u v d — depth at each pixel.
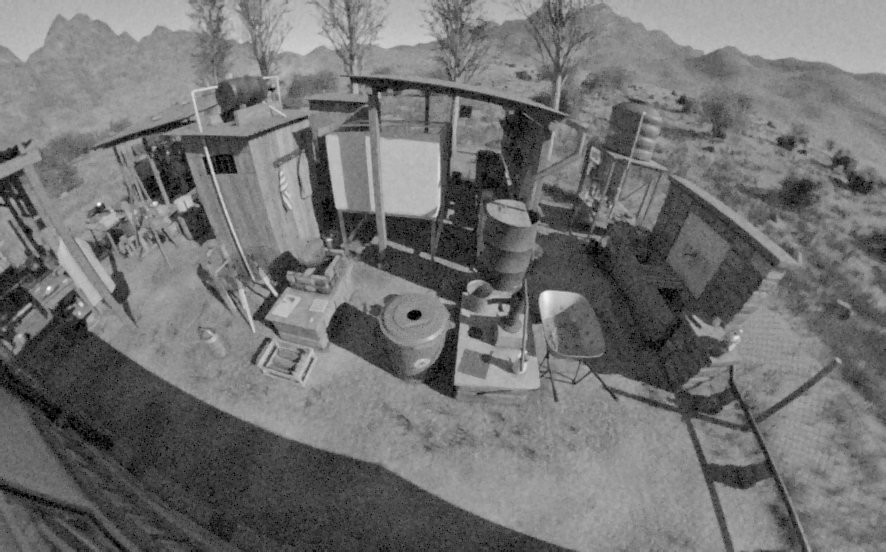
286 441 1.865
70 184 9.506
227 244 2.937
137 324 2.546
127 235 3.472
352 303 3.268
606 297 3.456
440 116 15.386
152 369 2.104
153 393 1.891
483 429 2.094
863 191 6.779
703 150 13.464
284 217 3.145
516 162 3.735
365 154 3.042
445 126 3.247
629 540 1.193
